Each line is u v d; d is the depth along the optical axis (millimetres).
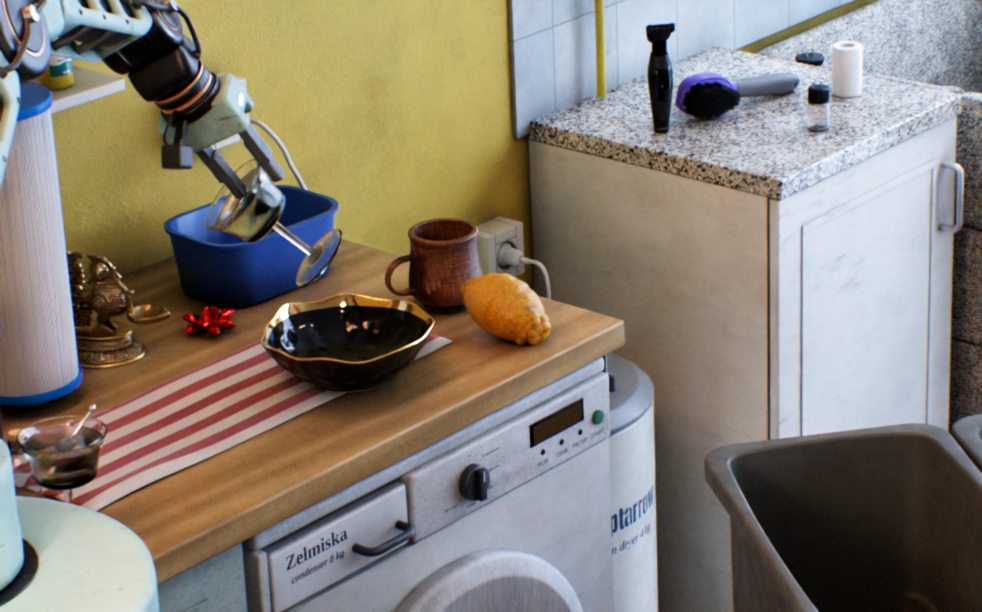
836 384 3887
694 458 3923
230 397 3014
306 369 2957
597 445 3240
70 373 3005
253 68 3489
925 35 4648
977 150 4059
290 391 3023
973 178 4080
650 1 4093
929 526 2935
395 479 2992
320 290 3314
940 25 4678
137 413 2984
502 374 3048
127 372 3100
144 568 2054
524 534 3167
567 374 3123
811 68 4115
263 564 2820
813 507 2934
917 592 2976
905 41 4603
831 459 2918
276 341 3050
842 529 2949
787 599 2604
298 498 2808
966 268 4141
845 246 3822
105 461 2871
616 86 4074
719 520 3928
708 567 3973
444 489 3024
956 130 4079
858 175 3806
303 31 3544
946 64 4723
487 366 3071
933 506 2918
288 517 2804
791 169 3687
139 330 3218
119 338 3123
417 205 3797
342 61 3614
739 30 4289
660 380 3920
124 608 1996
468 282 3136
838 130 3833
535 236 4003
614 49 4052
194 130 2702
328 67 3595
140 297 3318
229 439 2910
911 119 3870
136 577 2041
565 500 3214
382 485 2953
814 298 3790
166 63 2650
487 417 3067
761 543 2688
